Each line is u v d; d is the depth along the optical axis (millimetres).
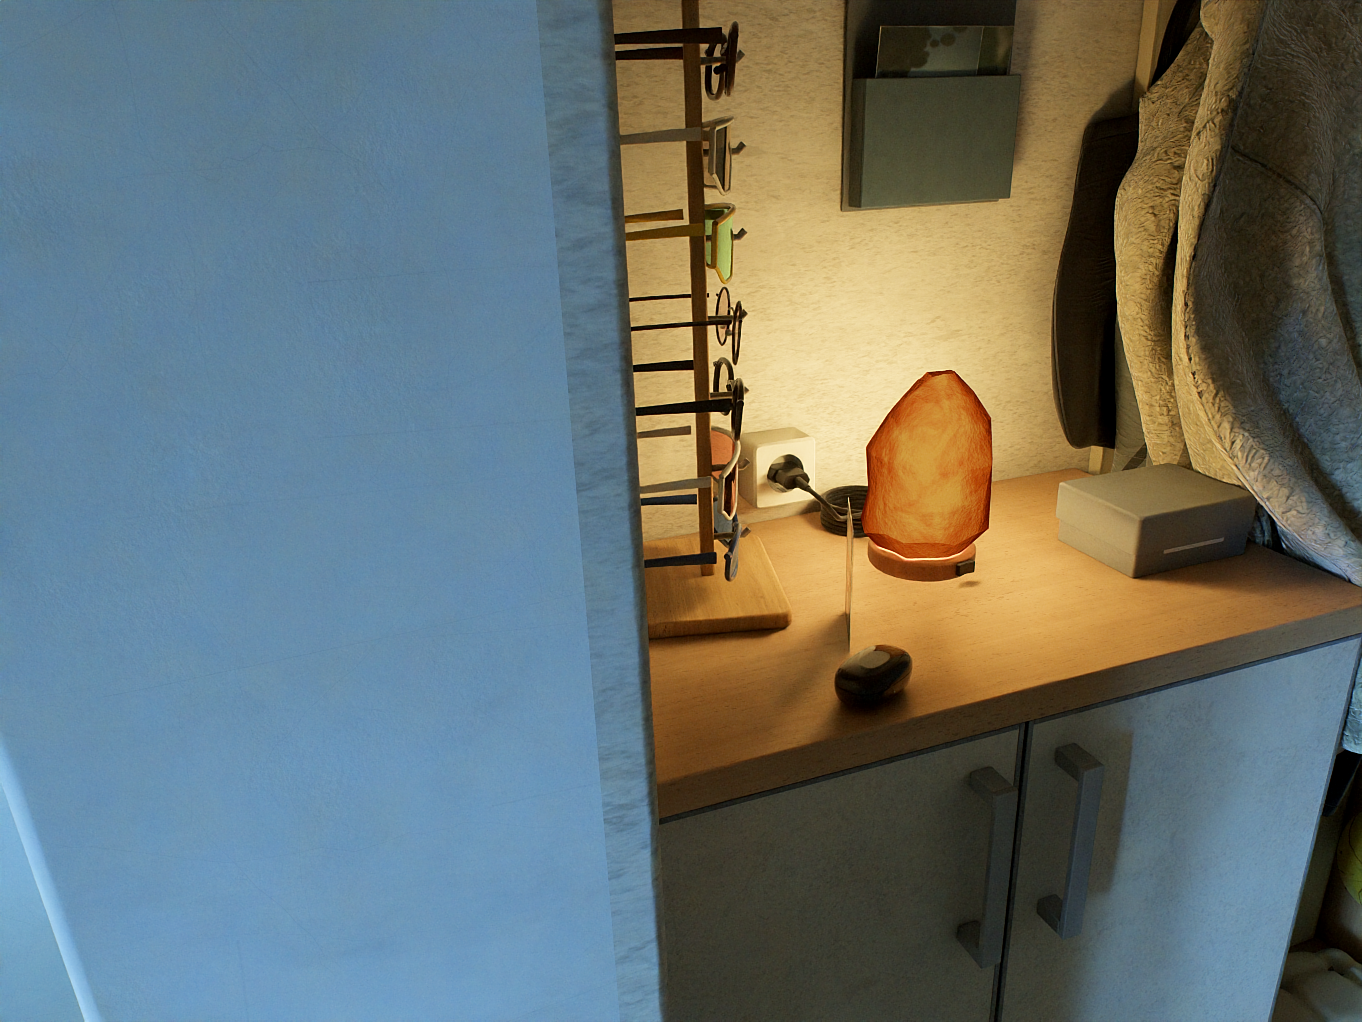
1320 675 818
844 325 968
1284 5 881
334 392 240
